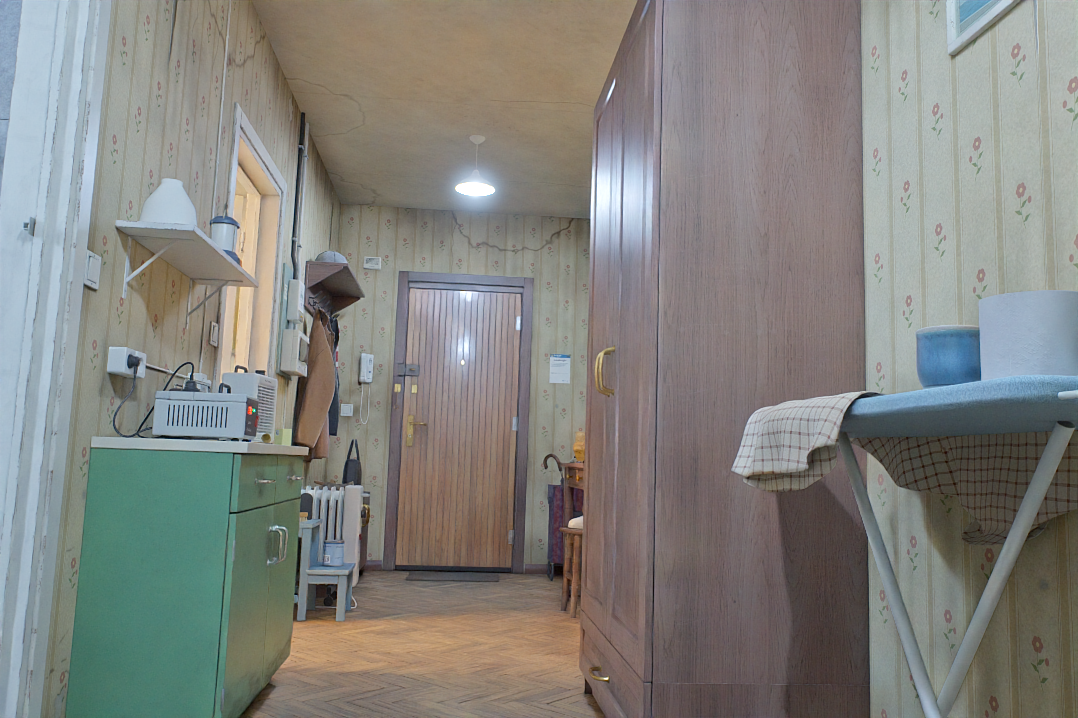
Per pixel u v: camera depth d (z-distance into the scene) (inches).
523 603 185.91
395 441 236.83
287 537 110.46
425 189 228.30
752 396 81.16
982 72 65.89
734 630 78.39
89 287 81.60
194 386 90.32
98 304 83.80
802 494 80.48
